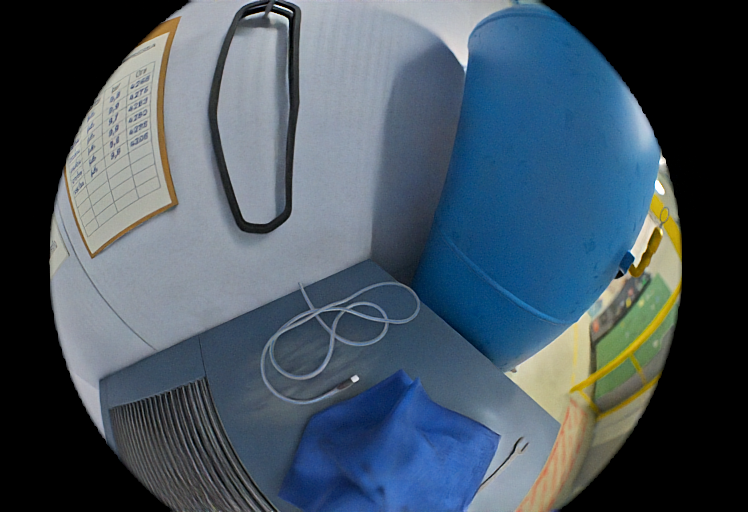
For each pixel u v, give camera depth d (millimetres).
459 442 159
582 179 103
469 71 197
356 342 302
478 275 309
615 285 2094
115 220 72
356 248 481
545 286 205
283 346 283
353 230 435
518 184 195
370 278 439
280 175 250
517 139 166
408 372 270
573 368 1032
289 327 306
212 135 123
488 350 343
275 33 81
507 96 141
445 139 440
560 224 157
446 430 181
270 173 237
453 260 369
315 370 259
